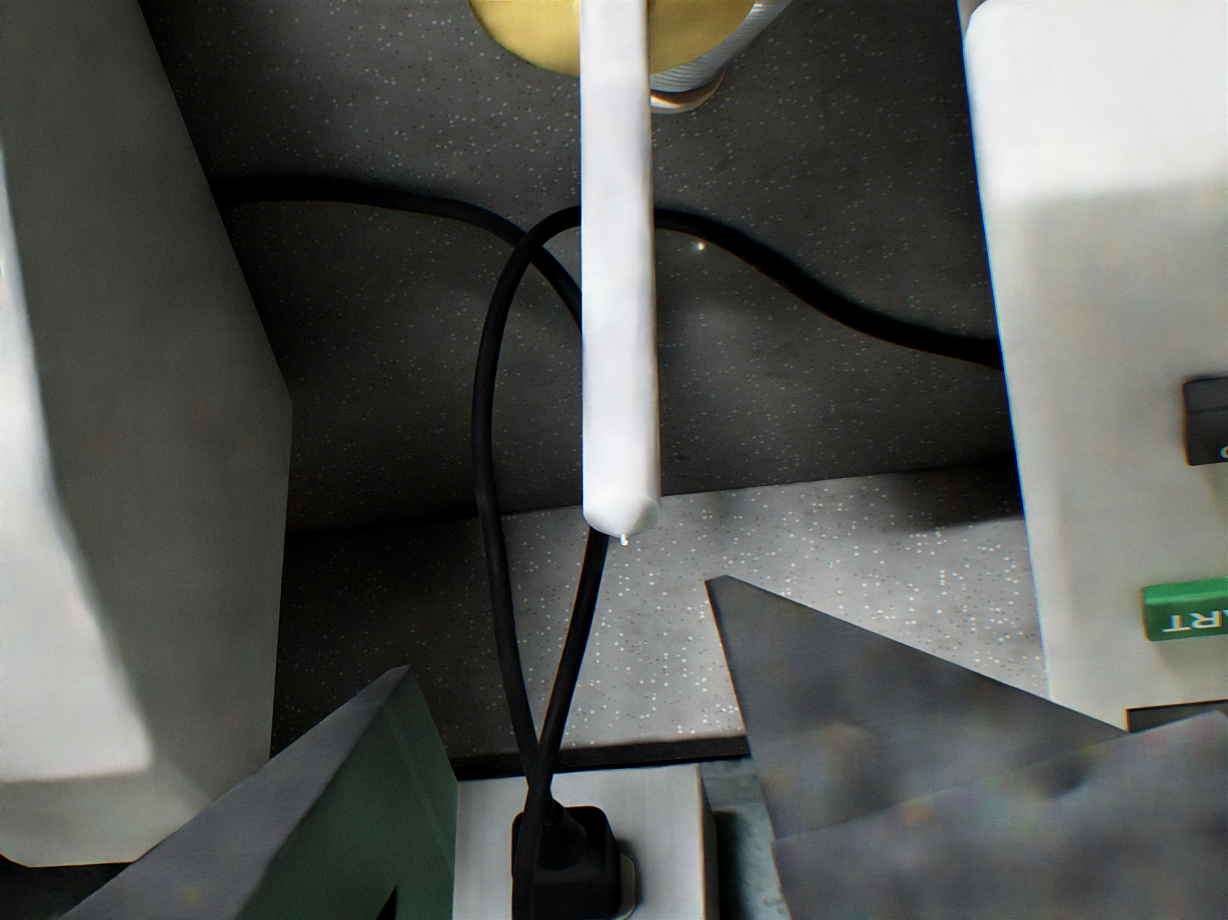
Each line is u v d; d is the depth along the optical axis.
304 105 0.706
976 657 0.782
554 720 0.679
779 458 0.825
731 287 0.757
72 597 0.585
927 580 0.801
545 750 0.677
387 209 0.739
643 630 0.820
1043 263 0.441
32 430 0.558
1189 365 0.461
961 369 0.781
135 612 0.613
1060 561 0.515
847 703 0.143
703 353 0.784
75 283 0.587
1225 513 0.497
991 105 0.436
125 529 0.610
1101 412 0.474
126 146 0.637
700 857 0.745
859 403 0.799
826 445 0.818
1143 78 0.428
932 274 0.746
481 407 0.699
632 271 0.402
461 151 0.717
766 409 0.804
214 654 0.680
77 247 0.591
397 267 0.760
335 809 0.162
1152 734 0.108
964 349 0.765
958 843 0.105
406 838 0.173
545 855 0.721
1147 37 0.432
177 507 0.656
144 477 0.629
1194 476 0.488
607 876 0.723
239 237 0.754
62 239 0.580
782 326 0.770
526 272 0.758
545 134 0.709
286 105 0.707
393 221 0.743
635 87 0.423
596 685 0.814
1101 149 0.424
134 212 0.640
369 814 0.168
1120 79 0.429
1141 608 0.526
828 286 0.754
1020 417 0.482
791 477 0.833
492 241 0.747
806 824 0.128
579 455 0.831
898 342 0.764
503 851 0.763
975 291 0.751
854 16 0.665
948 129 0.697
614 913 0.738
